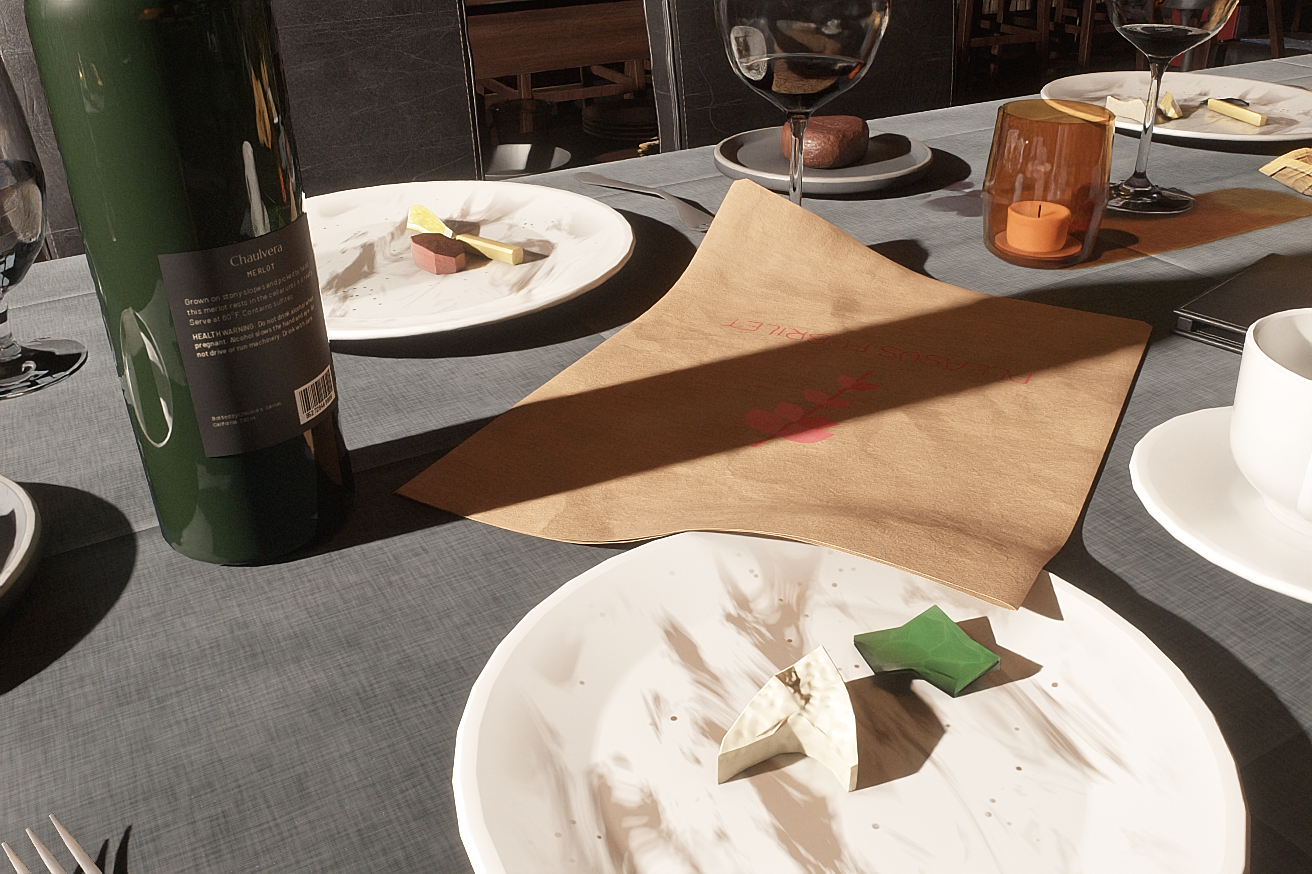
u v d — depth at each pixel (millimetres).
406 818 300
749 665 339
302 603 387
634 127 2042
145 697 344
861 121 835
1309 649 353
